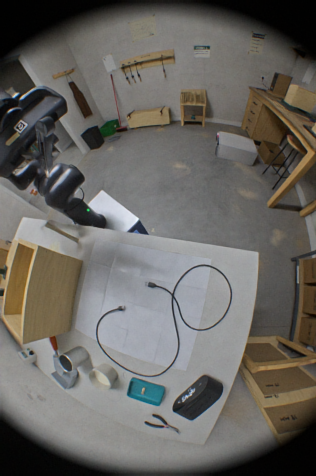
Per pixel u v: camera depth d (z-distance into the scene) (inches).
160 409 8.03
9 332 13.76
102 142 84.28
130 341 12.04
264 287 36.19
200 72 42.22
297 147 26.58
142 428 6.74
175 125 79.22
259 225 44.03
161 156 65.55
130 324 12.78
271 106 29.69
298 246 37.53
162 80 51.96
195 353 10.62
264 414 6.58
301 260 31.44
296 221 41.04
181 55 33.87
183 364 10.29
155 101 68.99
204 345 10.81
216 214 48.58
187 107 69.91
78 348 11.40
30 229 21.77
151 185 58.47
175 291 13.43
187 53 32.12
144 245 15.79
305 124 18.39
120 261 15.54
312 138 15.51
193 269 13.92
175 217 50.80
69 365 9.40
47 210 69.07
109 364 11.11
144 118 75.75
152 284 13.55
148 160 65.85
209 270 13.59
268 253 39.82
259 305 34.48
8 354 9.22
